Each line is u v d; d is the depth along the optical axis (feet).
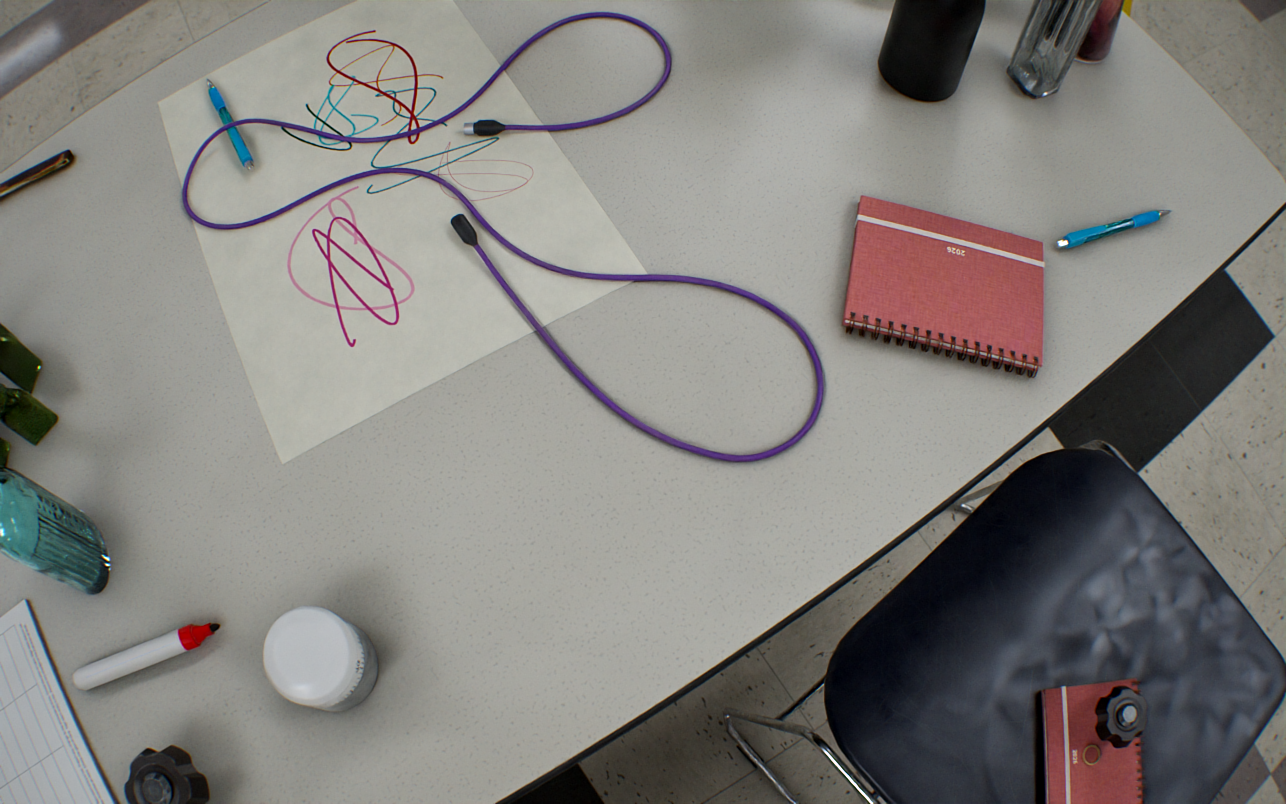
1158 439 4.624
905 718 2.719
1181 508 4.464
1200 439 4.620
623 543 1.968
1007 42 2.554
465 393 2.103
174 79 2.534
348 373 2.124
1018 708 2.723
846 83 2.463
